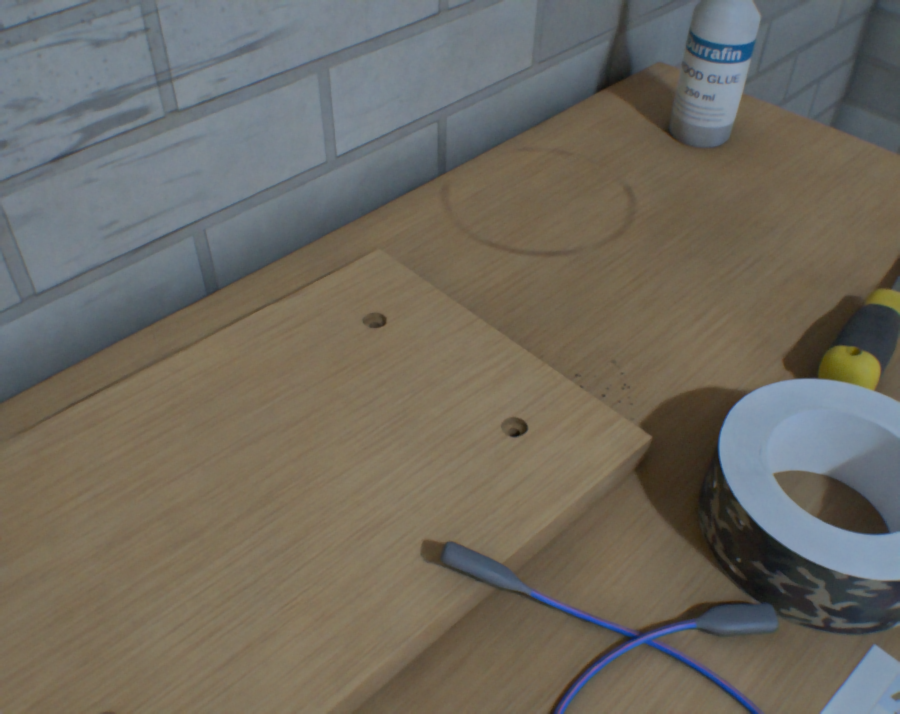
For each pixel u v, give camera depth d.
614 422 0.463
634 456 0.452
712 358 0.528
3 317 0.483
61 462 0.436
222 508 0.417
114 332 0.546
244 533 0.407
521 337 0.539
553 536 0.428
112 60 0.454
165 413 0.462
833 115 1.365
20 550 0.397
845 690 0.372
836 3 1.144
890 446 0.425
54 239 0.482
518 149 0.710
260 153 0.559
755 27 0.653
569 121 0.747
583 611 0.394
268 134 0.556
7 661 0.356
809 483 0.458
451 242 0.613
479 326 0.519
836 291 0.579
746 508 0.385
